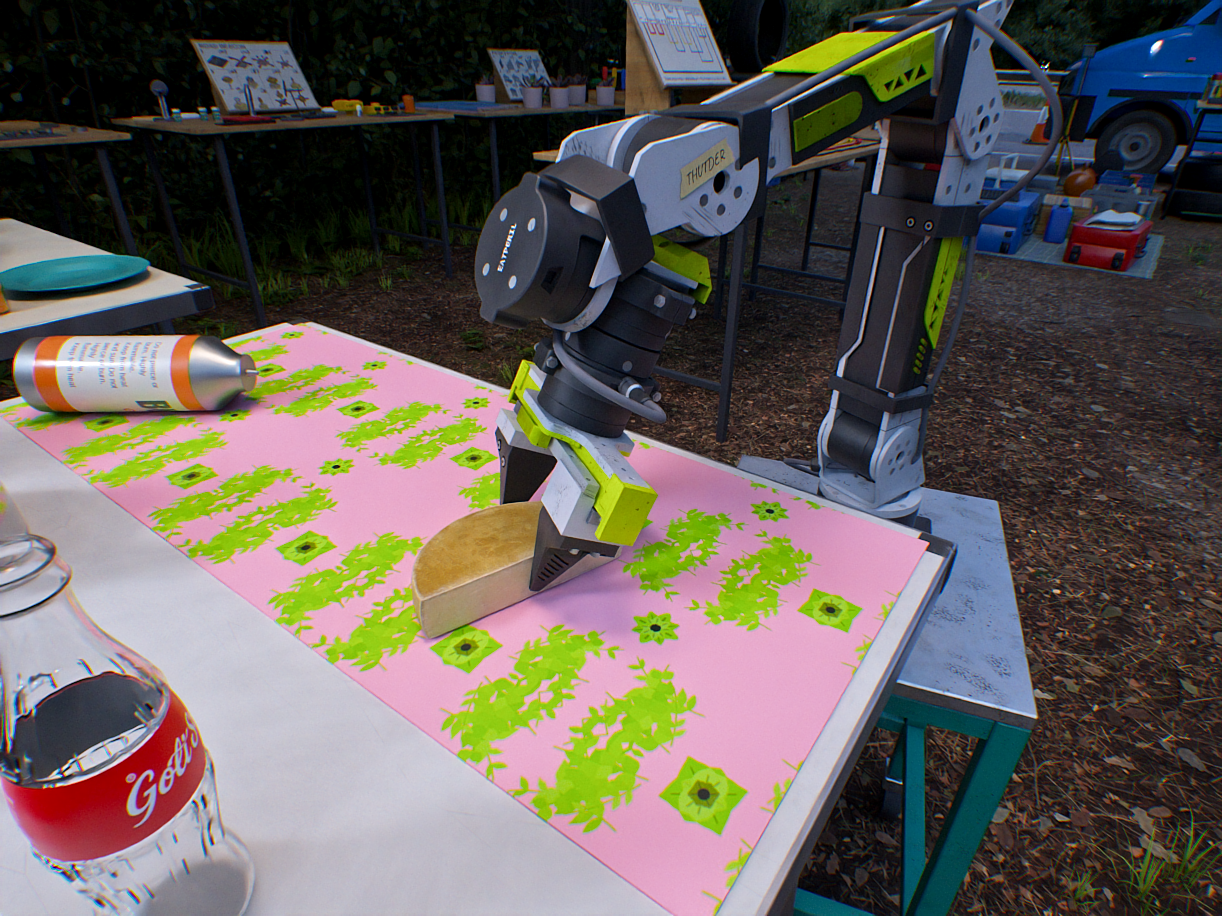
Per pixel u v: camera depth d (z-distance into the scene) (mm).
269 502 520
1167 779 1127
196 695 365
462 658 389
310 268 3706
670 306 372
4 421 629
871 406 594
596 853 294
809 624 417
